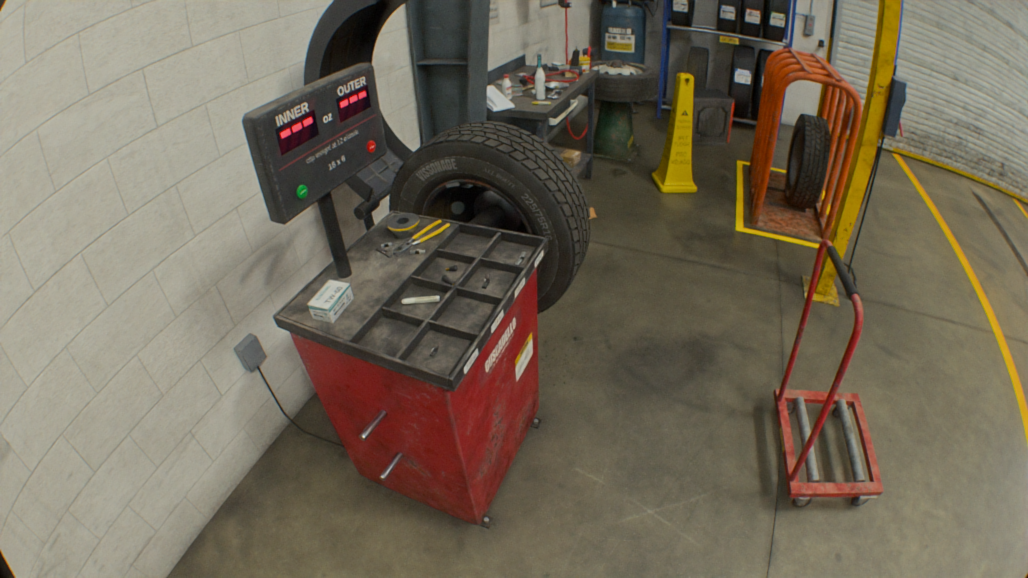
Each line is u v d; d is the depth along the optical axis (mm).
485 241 1556
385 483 1688
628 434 1943
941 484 1464
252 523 1592
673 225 3268
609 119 4078
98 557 1003
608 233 3205
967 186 4011
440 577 1470
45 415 877
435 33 2255
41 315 868
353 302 1274
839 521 1476
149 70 1066
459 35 2218
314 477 1793
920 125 4260
